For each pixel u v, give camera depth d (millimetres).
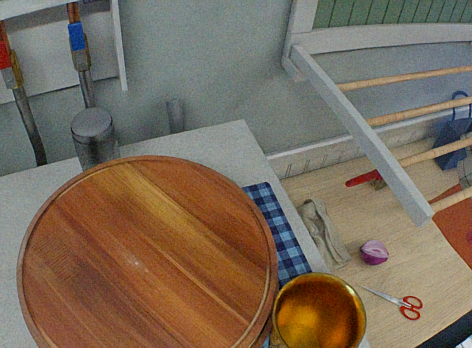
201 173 539
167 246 463
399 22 873
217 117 908
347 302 425
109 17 607
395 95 1115
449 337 1788
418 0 836
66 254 441
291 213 639
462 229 1138
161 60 731
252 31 760
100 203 493
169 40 704
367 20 832
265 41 791
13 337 458
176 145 713
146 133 859
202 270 448
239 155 710
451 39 977
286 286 416
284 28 783
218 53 771
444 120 1335
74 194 498
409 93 1136
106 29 622
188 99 833
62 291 411
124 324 396
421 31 908
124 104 775
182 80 788
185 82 795
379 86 1052
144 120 829
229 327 406
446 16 913
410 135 1329
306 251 596
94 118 548
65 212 479
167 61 739
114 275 432
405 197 576
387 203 1183
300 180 1213
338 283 427
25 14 535
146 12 642
